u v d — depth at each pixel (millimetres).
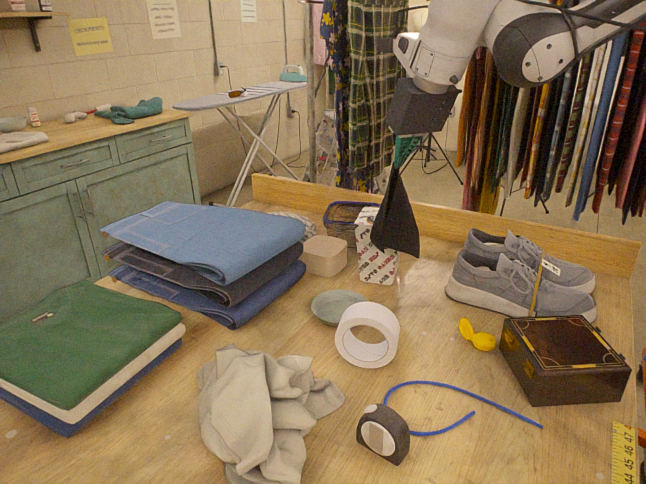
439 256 1160
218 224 981
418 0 4849
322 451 644
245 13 4063
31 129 2551
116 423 694
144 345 756
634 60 1134
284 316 939
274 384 621
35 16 2493
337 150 1751
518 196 3956
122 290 1038
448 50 658
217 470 619
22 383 668
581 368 685
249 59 4239
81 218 2433
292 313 948
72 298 872
